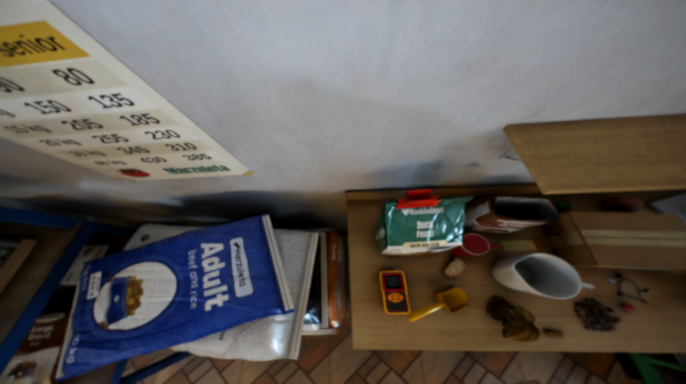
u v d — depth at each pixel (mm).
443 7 234
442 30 256
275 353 553
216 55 282
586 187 339
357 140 474
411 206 479
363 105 372
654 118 402
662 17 246
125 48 271
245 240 587
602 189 336
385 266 694
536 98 363
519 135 407
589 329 561
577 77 324
